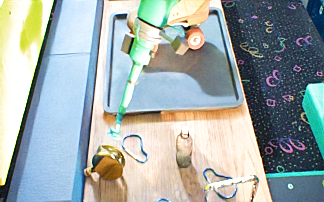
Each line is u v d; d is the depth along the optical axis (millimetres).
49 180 764
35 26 879
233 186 852
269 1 2959
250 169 880
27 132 848
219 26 1235
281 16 2825
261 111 2212
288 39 2644
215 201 828
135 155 913
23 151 813
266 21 2788
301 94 2294
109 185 861
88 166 896
